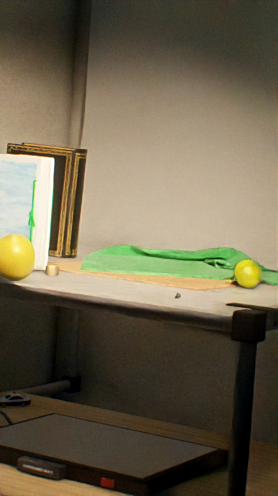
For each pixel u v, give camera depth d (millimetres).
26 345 2929
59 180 2134
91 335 2981
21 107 2815
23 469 2042
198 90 2688
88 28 2955
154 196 2685
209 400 2808
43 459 2047
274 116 2590
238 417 1561
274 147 2588
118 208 2699
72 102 2988
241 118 2633
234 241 2475
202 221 2572
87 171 2815
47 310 2990
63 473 2012
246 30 2619
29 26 2811
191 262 2148
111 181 2767
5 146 2779
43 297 1723
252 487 2052
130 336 2919
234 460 1566
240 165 2620
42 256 1884
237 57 2633
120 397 2941
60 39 2921
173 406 2861
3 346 2850
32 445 2121
